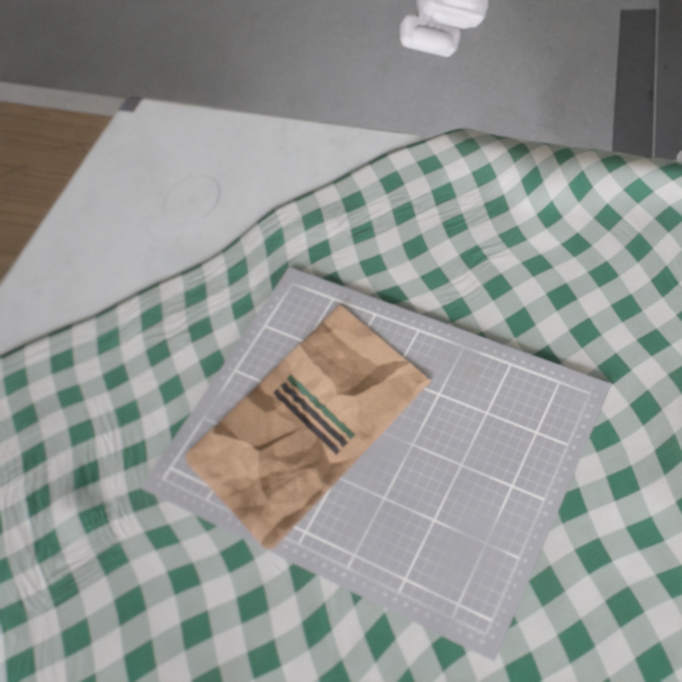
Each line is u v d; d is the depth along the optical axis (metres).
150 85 2.012
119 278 0.809
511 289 0.756
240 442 0.699
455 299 0.756
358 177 0.843
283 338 0.750
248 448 0.695
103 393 0.742
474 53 1.955
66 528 0.676
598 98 1.840
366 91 1.926
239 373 0.735
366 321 0.750
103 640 0.629
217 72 2.012
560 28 1.970
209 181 0.863
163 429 0.717
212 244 0.819
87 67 2.070
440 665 0.596
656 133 1.467
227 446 0.698
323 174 0.852
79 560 0.664
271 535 0.653
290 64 2.000
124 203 0.859
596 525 0.636
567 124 1.810
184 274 0.802
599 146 1.768
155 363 0.753
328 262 0.792
